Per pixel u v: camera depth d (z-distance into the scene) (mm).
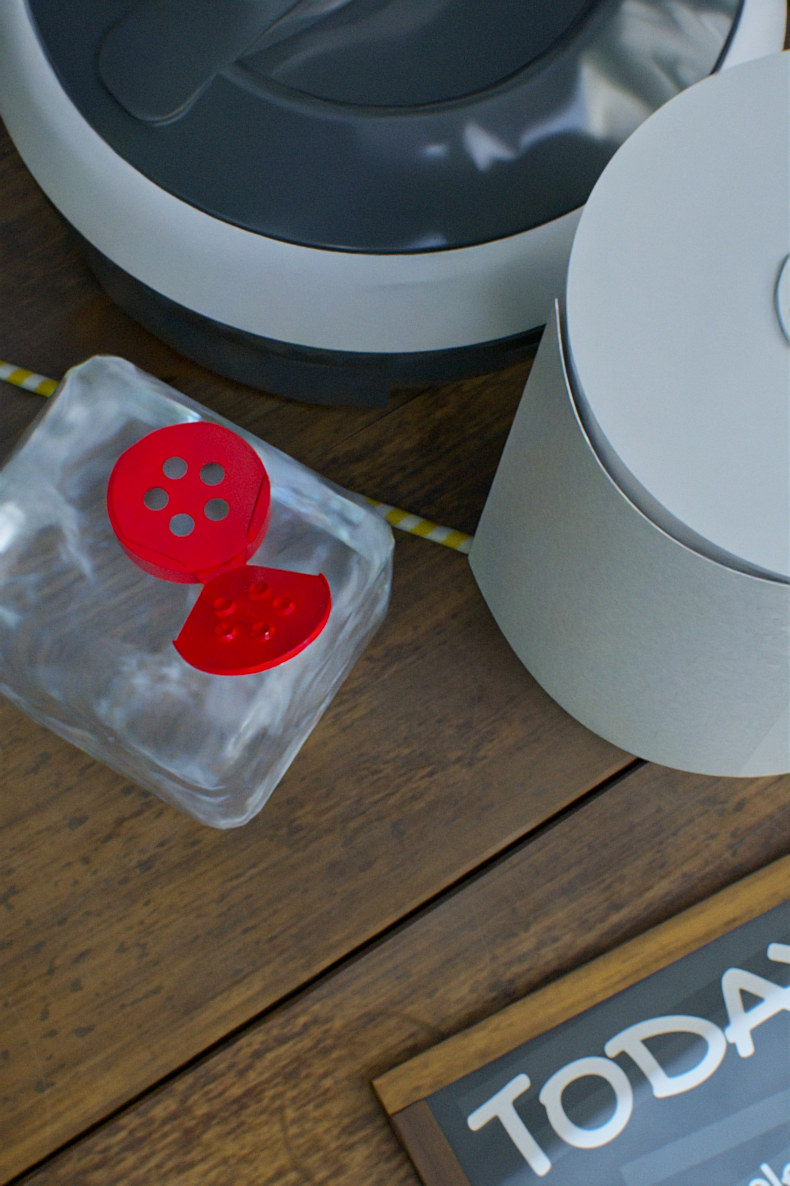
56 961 712
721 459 551
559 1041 701
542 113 663
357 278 664
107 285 739
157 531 656
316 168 659
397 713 737
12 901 717
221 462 662
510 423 767
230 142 662
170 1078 720
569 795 731
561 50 666
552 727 737
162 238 673
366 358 696
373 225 662
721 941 711
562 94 664
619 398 555
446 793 730
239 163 662
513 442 646
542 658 719
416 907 725
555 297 684
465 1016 710
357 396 735
